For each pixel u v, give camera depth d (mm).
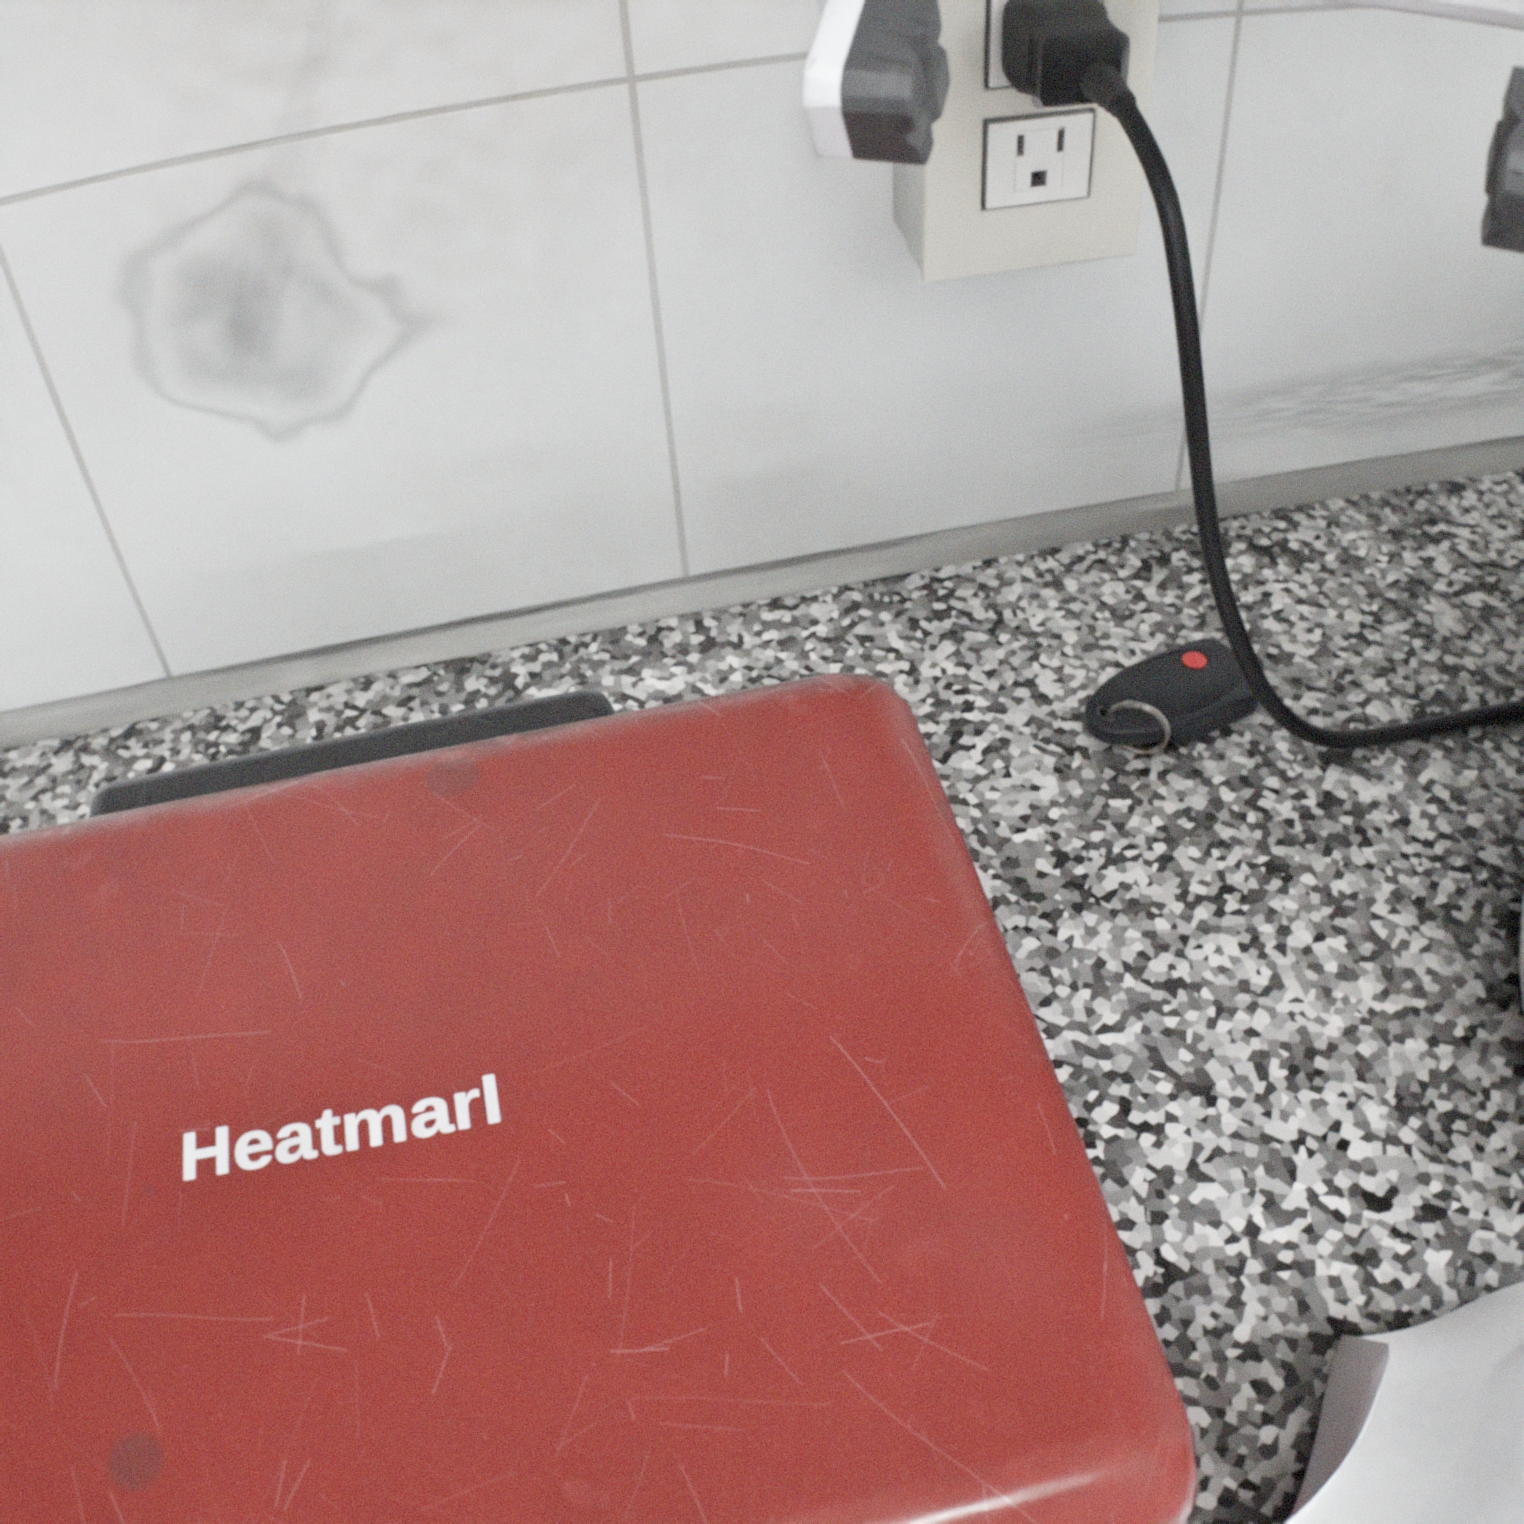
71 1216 301
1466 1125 427
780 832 362
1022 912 491
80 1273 292
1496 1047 444
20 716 585
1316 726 518
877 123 196
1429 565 593
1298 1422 373
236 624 569
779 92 469
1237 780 523
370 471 536
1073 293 545
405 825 369
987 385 566
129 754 560
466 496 552
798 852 357
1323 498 654
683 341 527
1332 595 584
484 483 550
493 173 468
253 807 376
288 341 493
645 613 620
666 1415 269
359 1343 281
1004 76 436
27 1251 295
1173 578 595
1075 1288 283
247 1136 312
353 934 348
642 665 577
